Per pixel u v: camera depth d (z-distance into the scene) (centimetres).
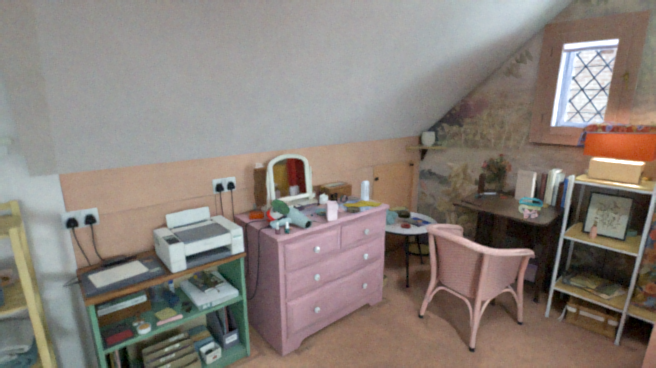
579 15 232.5
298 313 202.1
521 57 264.4
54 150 142.5
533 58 258.2
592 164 212.8
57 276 163.2
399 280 290.6
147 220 186.1
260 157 225.8
